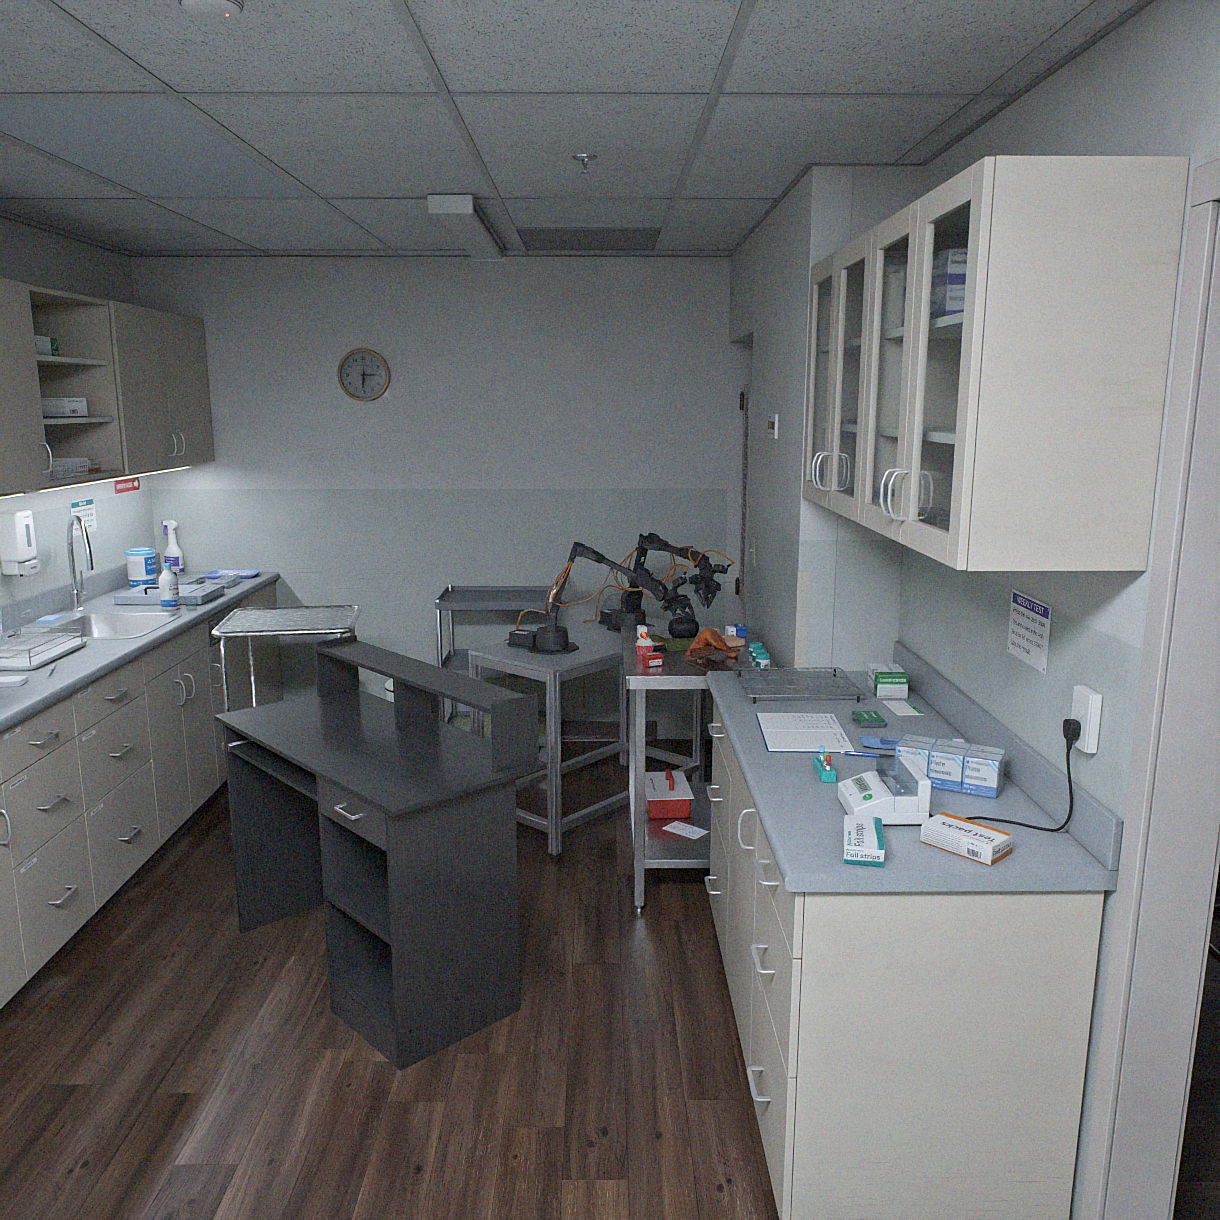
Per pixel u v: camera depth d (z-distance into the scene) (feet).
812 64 6.895
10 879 9.344
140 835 11.995
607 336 16.284
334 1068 8.942
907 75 7.123
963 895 6.243
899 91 7.492
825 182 9.854
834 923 6.273
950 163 9.114
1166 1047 6.100
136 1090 8.650
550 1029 9.500
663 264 16.070
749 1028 8.179
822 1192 6.661
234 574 16.542
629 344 16.312
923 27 6.206
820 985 6.357
